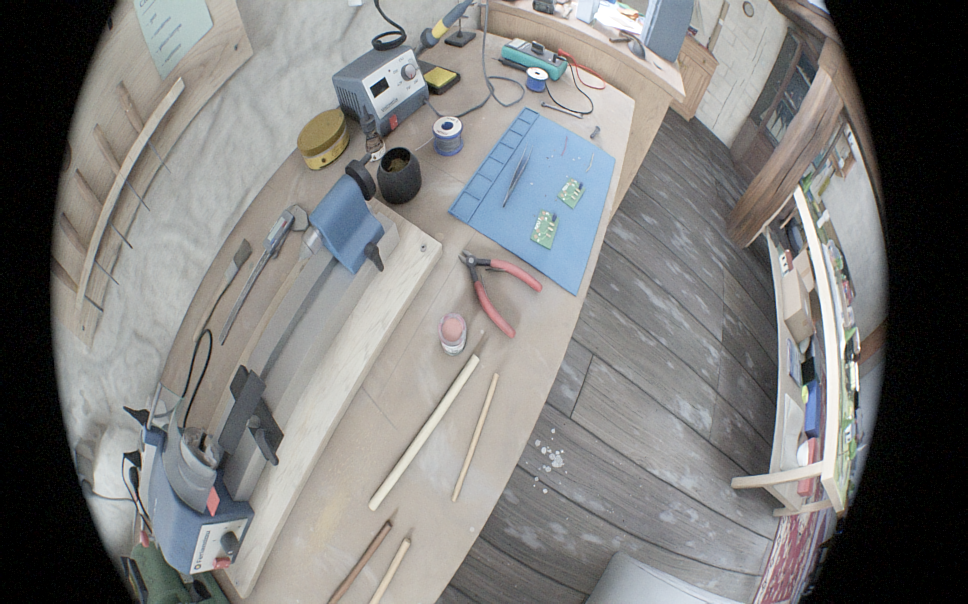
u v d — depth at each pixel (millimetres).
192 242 280
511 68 521
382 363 277
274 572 167
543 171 383
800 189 614
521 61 515
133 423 150
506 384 270
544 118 439
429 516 218
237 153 314
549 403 1010
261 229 351
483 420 251
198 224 283
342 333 270
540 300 305
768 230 1057
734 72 1317
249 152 338
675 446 888
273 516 185
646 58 548
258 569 156
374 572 189
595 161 398
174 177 204
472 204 356
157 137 140
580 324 1131
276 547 182
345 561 191
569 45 624
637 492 833
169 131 159
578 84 508
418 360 279
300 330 239
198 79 172
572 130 432
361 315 278
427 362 278
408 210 355
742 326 1091
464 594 713
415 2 492
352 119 438
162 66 97
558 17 604
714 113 1831
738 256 1305
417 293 308
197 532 92
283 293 288
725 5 880
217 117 245
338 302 252
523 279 307
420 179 358
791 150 584
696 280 1219
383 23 455
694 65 1489
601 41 554
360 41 437
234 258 321
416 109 443
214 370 258
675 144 1737
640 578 508
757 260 1301
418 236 317
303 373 234
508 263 311
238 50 214
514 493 874
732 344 1053
